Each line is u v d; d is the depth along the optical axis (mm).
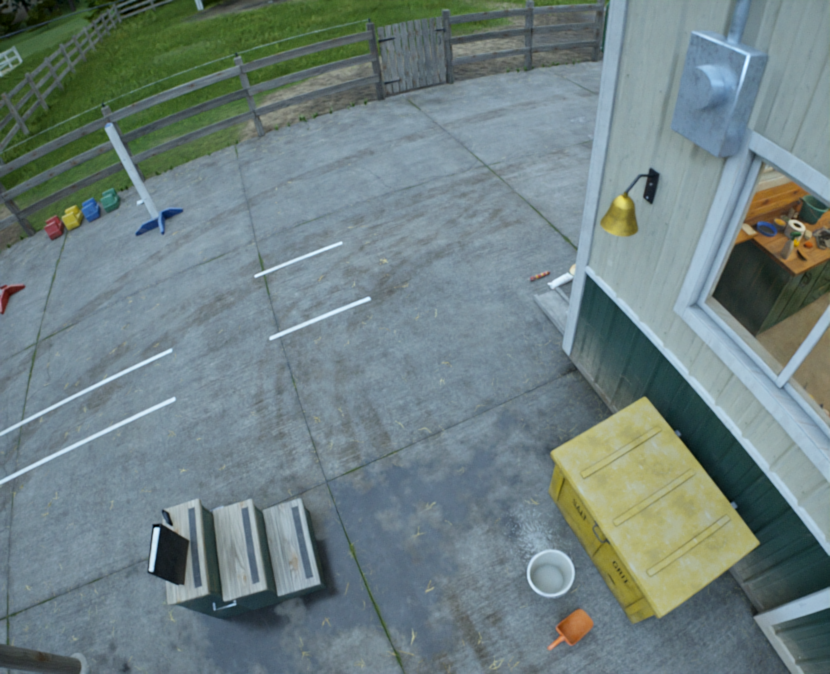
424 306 4187
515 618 2643
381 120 6706
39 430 3473
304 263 4630
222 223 5213
